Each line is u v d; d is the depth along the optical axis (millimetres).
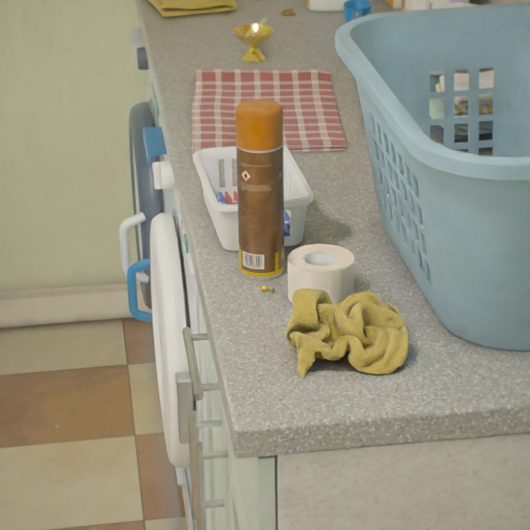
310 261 1721
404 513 1545
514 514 1566
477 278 1551
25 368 3364
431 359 1586
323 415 1486
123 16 3256
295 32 2671
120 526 2815
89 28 3257
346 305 1631
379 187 1848
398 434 1495
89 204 3444
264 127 1676
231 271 1787
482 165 1438
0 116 3318
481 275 1546
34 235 3459
